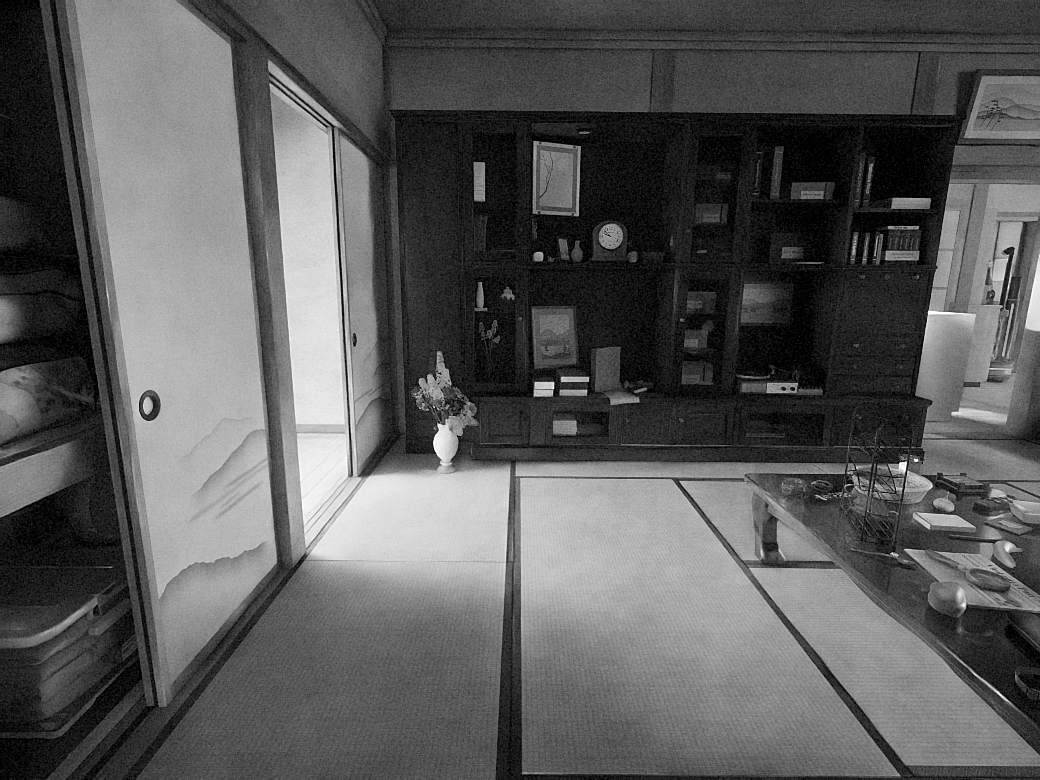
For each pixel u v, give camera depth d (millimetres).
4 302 1150
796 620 1801
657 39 3399
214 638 1634
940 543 1630
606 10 3142
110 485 1743
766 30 3372
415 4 3093
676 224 3267
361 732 1339
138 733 1333
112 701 1424
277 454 2001
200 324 1549
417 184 3187
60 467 1235
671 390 3436
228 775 1220
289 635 1702
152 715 1389
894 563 1510
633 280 3708
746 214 3219
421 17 3245
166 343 1400
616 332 3780
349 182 2889
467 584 1997
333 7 2519
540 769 1242
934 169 3259
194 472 1527
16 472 1127
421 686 1493
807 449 3377
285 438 2013
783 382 3372
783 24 3292
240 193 1764
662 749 1298
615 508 2681
